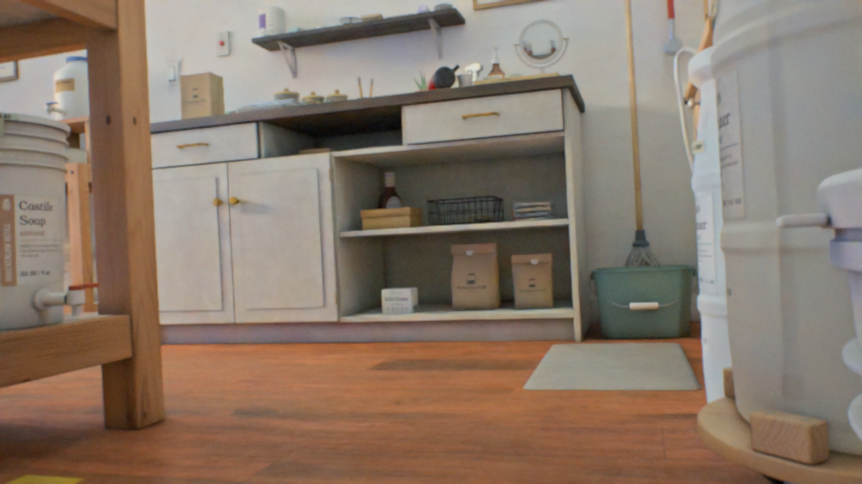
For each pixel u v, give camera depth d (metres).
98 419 1.573
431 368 2.027
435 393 1.682
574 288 2.403
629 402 1.489
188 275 2.808
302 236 2.664
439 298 3.050
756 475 1.003
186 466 1.188
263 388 1.849
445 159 2.917
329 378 1.948
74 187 3.014
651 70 2.818
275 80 3.291
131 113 1.485
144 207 1.511
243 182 2.732
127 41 1.482
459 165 3.018
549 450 1.180
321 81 3.225
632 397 1.534
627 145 2.848
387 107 2.583
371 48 3.154
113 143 1.466
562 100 2.614
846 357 0.274
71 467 1.210
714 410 0.915
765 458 0.719
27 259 1.252
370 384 1.834
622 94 2.851
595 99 2.882
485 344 2.451
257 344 2.756
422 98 2.516
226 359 2.397
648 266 2.594
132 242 1.469
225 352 2.572
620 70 2.852
